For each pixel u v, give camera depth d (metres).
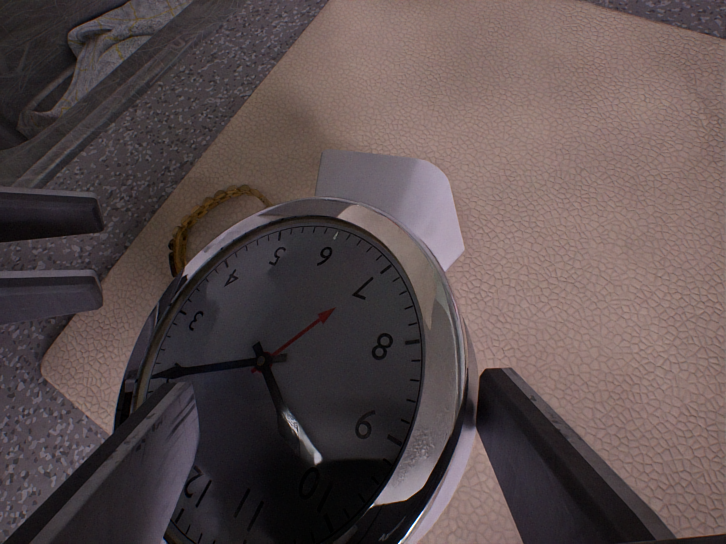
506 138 0.200
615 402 0.150
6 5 0.445
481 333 0.166
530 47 0.220
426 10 0.242
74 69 0.530
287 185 0.207
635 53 0.210
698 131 0.188
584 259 0.172
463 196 0.191
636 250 0.171
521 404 0.083
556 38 0.220
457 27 0.233
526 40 0.223
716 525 0.132
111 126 0.244
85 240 0.214
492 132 0.203
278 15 0.262
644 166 0.185
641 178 0.183
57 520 0.055
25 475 0.172
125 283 0.197
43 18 0.478
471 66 0.221
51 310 0.149
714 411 0.145
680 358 0.153
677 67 0.203
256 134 0.222
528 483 0.074
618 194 0.181
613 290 0.166
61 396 0.183
